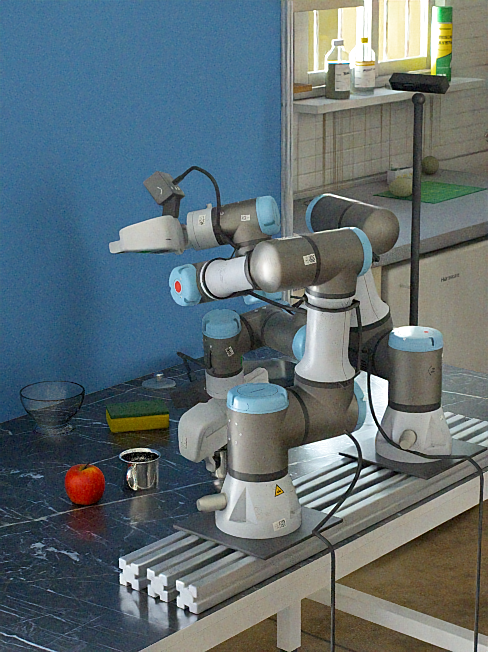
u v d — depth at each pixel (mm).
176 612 2028
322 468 2438
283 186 3298
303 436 2172
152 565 2104
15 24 2657
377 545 2327
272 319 2388
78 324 2903
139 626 1989
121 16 2849
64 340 2882
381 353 2468
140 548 2235
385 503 2327
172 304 3099
